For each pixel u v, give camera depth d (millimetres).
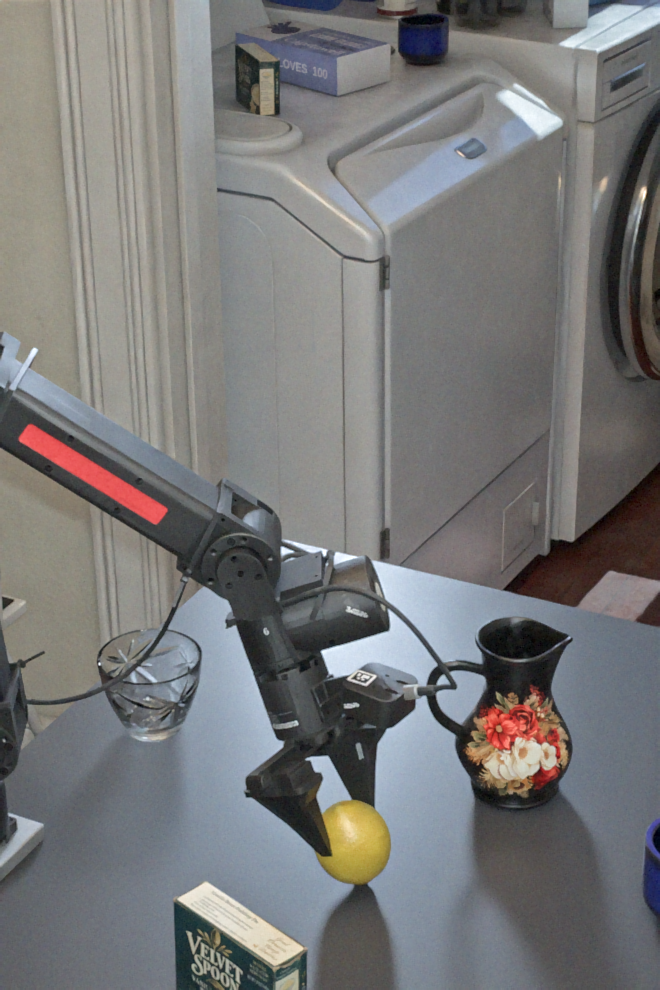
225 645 1930
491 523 3405
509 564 3528
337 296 2855
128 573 2746
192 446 2668
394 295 2868
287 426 3002
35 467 1452
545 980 1494
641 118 3482
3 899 1589
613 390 3677
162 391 2601
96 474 1454
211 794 1712
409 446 3027
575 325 3508
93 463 1450
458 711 1821
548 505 3619
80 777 1737
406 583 2033
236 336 2978
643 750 1761
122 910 1574
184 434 2650
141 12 2370
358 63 3121
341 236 2805
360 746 1589
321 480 3011
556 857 1627
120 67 2394
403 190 2903
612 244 3514
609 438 3719
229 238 2910
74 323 2621
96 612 2826
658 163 3461
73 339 2633
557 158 3281
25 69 2483
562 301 3502
